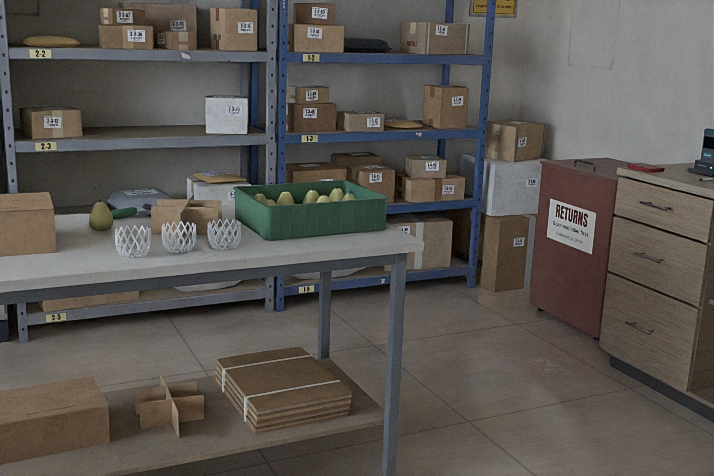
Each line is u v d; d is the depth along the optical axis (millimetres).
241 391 2600
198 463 2737
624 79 4258
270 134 3937
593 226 3859
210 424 2546
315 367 2789
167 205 2502
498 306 4383
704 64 3792
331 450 2851
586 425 3097
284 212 2385
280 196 2624
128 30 3576
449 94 4359
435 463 2790
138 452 2368
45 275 2006
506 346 3837
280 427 2527
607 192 3757
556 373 3555
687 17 3860
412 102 4753
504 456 2852
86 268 2072
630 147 4256
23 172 3938
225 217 2653
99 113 4023
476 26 4814
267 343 3771
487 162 4583
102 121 4038
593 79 4468
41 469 2262
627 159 4282
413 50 4308
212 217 2418
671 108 3989
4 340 3673
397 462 2788
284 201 2612
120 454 2354
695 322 3111
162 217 2408
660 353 3284
